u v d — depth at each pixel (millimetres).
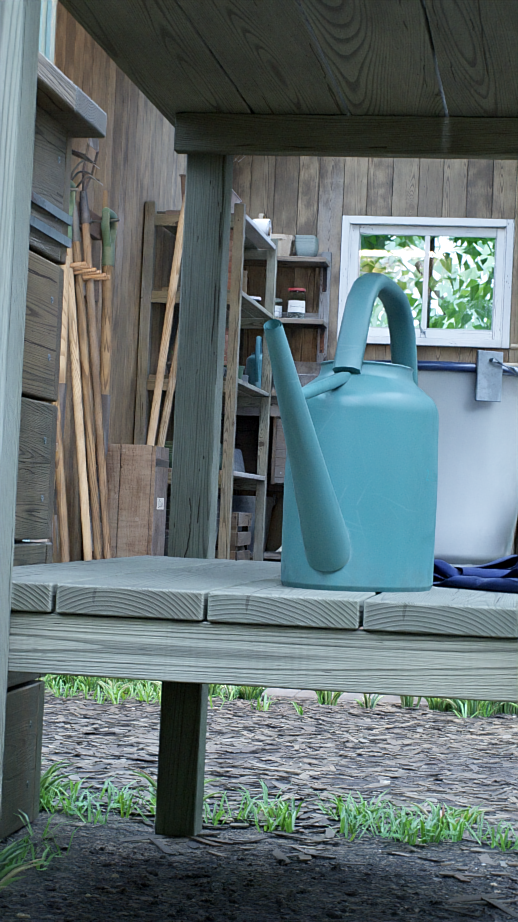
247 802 2257
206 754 2655
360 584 1334
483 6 1533
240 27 1636
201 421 2007
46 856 1858
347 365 1362
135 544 6397
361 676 1219
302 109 1958
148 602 1237
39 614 1253
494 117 1948
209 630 1235
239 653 1232
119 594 1240
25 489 1958
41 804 2124
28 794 2021
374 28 1619
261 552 7987
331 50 1703
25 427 1948
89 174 5907
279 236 8500
